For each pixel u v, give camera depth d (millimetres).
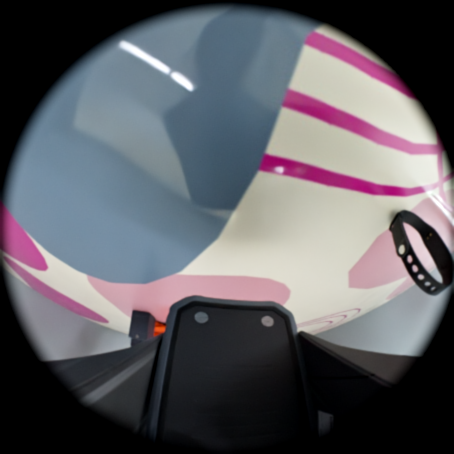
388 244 132
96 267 141
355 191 87
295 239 117
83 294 207
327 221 105
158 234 109
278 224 106
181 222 102
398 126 51
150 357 52
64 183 72
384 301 364
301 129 64
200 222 103
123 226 102
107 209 91
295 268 145
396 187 82
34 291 272
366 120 55
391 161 69
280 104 56
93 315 319
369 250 136
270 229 109
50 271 159
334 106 53
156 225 103
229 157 75
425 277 57
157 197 88
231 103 57
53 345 240
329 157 73
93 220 96
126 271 143
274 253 127
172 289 167
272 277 154
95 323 400
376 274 184
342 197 91
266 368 55
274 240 117
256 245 120
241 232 110
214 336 67
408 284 296
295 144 69
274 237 114
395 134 56
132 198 87
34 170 59
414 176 73
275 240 117
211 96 54
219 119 62
